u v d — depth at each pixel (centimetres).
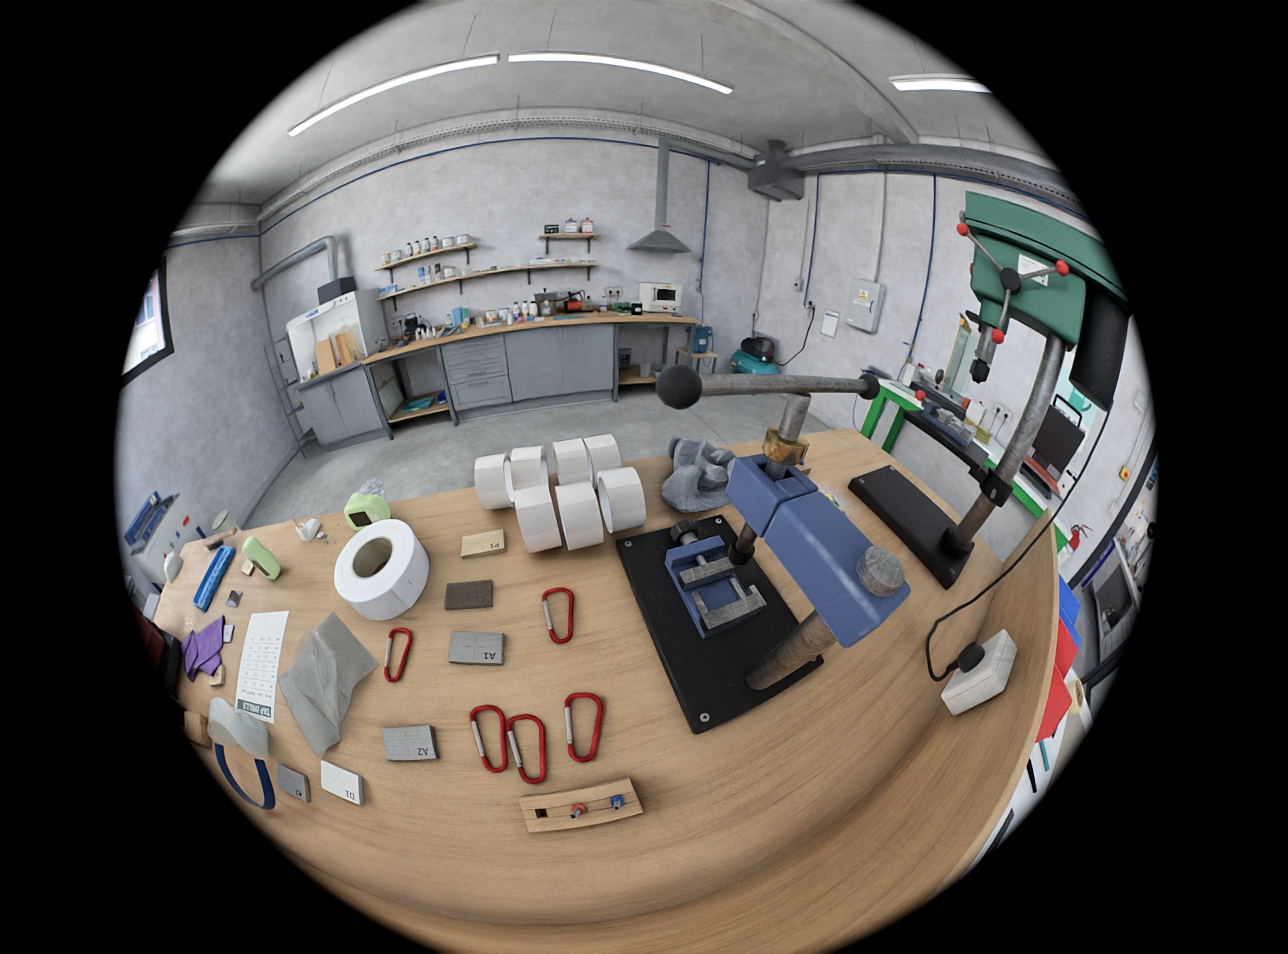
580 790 15.6
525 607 33.5
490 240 215.0
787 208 236.1
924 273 129.4
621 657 29.3
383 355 185.5
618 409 289.4
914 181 84.2
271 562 24.3
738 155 192.4
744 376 14.8
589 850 10.9
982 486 28.6
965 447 31.0
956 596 29.8
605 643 30.6
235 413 100.2
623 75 86.8
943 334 135.8
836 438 74.9
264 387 144.0
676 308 293.2
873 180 120.7
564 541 42.9
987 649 12.5
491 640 28.5
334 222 116.2
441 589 33.7
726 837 11.7
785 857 7.9
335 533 37.5
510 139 142.3
